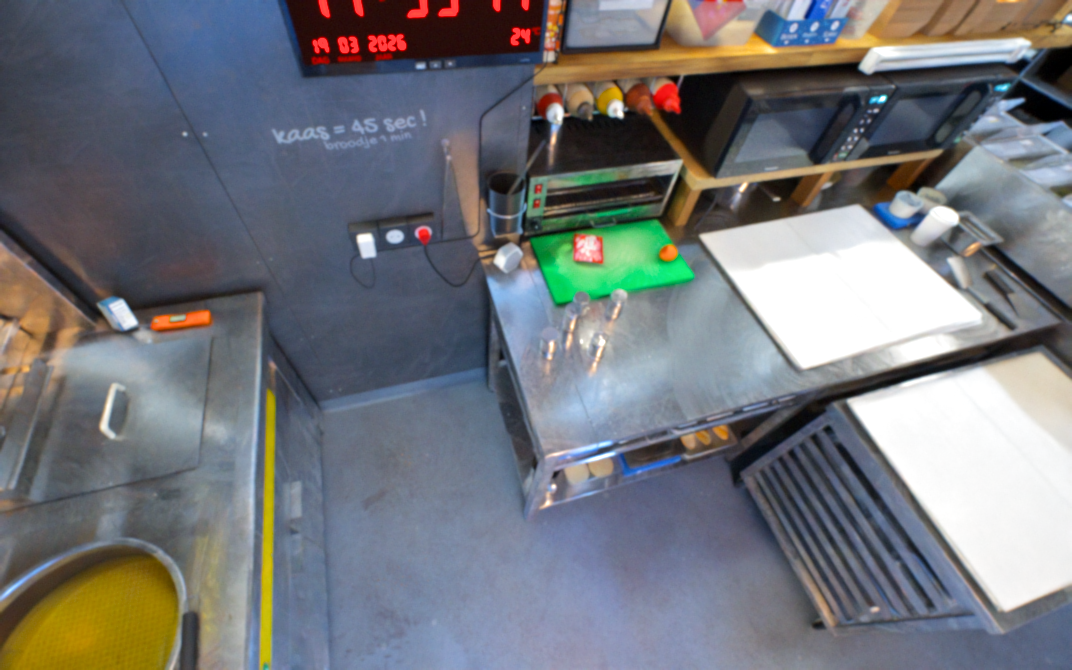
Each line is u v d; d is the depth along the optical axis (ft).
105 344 4.265
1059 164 6.000
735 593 6.077
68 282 4.154
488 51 3.444
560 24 3.755
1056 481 4.469
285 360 5.692
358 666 5.347
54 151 3.289
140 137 3.373
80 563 3.399
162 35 2.938
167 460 3.672
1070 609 6.255
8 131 3.117
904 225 6.101
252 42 3.102
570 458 4.717
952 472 4.447
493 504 6.522
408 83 3.599
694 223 5.889
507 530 6.333
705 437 6.560
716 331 4.875
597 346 4.325
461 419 7.246
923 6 4.636
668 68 4.270
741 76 4.711
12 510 3.402
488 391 7.570
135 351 4.222
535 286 5.076
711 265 5.458
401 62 3.336
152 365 4.151
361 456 6.789
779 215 6.110
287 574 4.444
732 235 5.723
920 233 5.864
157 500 3.513
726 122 4.843
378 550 6.073
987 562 3.976
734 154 4.948
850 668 5.679
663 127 5.866
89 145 3.321
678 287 5.210
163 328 4.374
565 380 4.391
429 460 6.827
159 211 3.862
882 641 5.874
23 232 3.685
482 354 7.163
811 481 6.434
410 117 3.819
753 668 5.608
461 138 4.106
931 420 4.773
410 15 3.115
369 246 4.489
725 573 6.211
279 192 4.029
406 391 7.399
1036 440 4.722
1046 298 5.538
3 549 3.253
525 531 6.342
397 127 3.857
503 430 7.188
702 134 5.237
